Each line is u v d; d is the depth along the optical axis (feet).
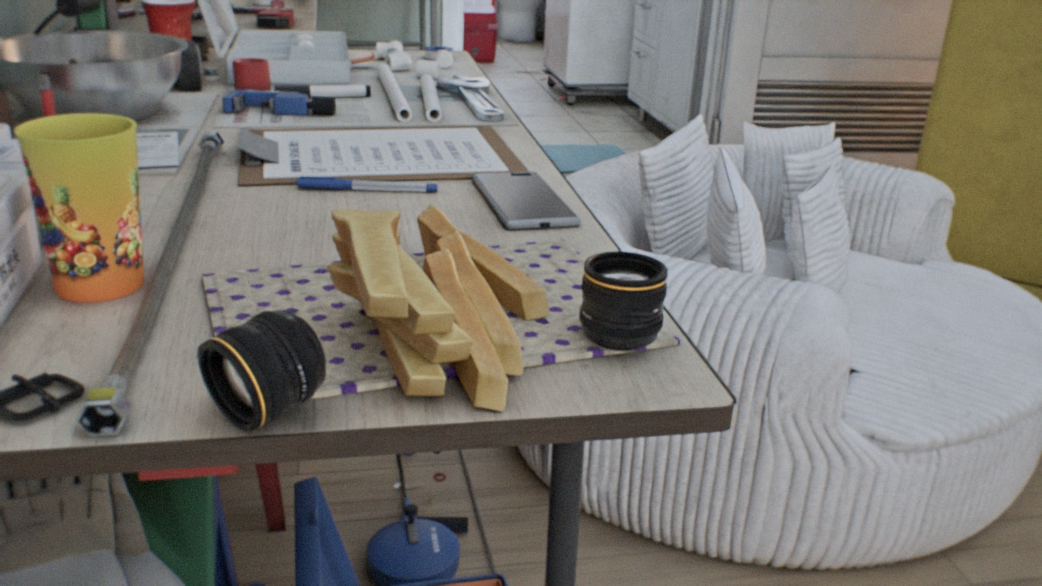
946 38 8.159
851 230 6.968
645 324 2.136
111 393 1.792
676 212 6.062
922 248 6.938
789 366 4.612
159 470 1.935
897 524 4.980
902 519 4.981
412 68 5.203
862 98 11.513
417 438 1.884
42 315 2.257
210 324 2.251
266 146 3.563
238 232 2.815
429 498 5.642
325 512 4.069
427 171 3.421
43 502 2.825
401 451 1.889
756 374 4.666
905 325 5.679
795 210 5.464
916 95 11.274
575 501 2.409
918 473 4.864
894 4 10.765
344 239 2.180
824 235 5.530
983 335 5.636
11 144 2.695
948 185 8.505
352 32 10.092
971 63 8.105
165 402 1.921
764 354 4.649
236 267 2.573
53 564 2.591
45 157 2.160
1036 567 5.318
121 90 3.679
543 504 5.654
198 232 2.801
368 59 5.093
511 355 2.039
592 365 2.145
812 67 10.899
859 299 5.991
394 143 3.748
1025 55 7.890
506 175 3.352
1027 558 5.386
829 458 4.767
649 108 13.719
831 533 4.965
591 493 5.349
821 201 5.549
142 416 1.869
